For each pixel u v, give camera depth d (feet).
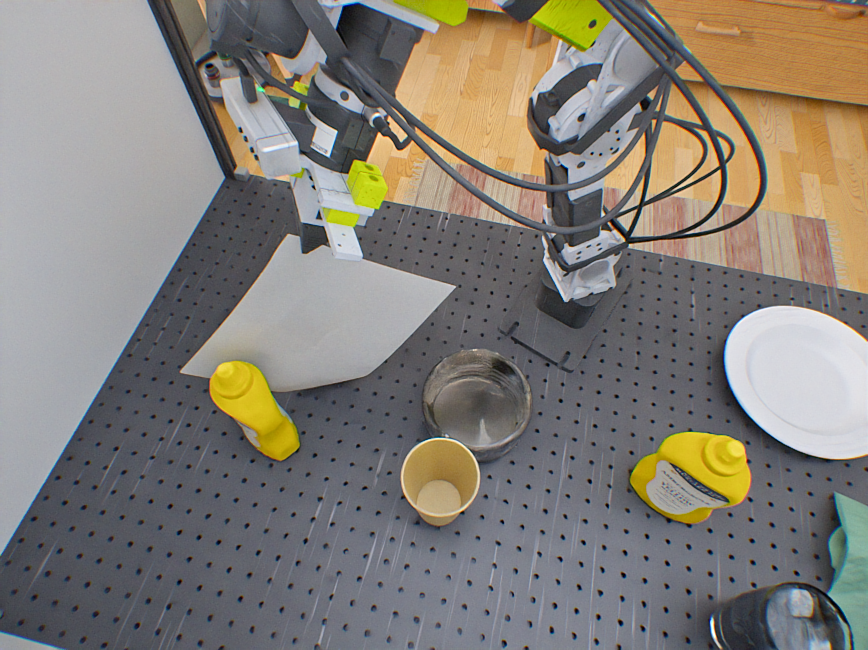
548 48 8.005
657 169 6.859
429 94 7.455
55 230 2.091
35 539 2.201
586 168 1.782
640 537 2.254
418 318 2.192
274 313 1.911
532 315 2.723
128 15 2.222
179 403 2.507
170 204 2.731
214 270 2.854
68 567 2.153
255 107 1.280
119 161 2.337
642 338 2.712
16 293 1.984
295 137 1.333
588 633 2.081
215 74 4.679
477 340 2.686
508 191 6.604
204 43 7.619
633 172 6.825
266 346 2.085
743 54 6.766
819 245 6.300
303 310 1.936
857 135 7.235
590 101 1.534
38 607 2.085
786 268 6.131
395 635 2.063
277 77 7.555
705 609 2.130
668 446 2.007
